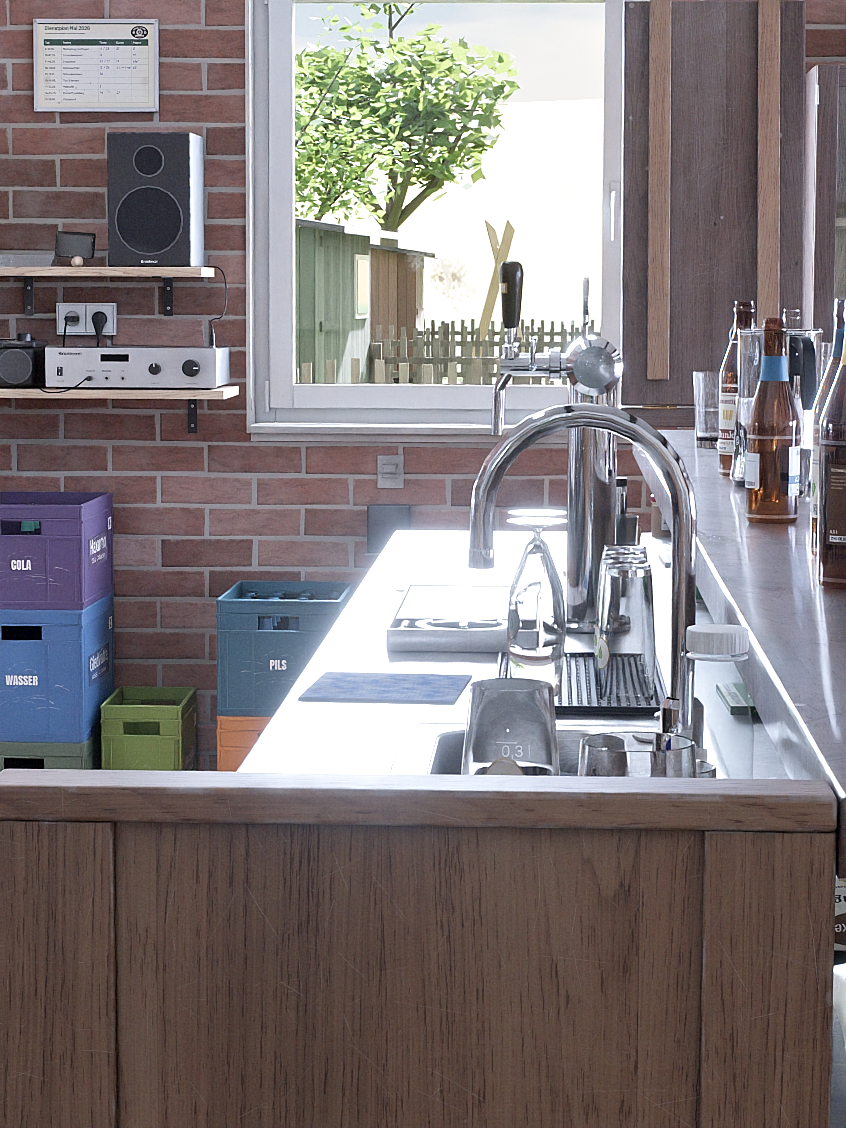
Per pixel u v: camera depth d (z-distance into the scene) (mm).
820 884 1339
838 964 1750
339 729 2679
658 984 1358
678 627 2351
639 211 5795
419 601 3559
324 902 1363
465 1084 1369
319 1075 1373
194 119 6388
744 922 1343
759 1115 1354
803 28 5805
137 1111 1380
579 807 1337
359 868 1360
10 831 1359
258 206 6485
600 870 1353
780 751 1679
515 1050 1366
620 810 1337
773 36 5792
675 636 2354
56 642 6108
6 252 6451
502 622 3327
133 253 6211
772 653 1855
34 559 6093
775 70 5786
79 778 1371
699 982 1356
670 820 1336
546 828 1352
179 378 6167
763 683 1819
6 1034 1371
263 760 2501
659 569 4232
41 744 6138
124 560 6516
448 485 6454
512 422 6509
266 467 6471
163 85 6382
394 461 6447
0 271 6212
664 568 4248
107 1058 1370
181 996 1372
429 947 1362
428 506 6463
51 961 1366
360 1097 1373
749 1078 1352
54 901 1362
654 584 4015
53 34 6375
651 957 1356
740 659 1781
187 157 6175
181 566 6511
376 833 1357
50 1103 1374
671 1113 1365
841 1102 1452
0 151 6422
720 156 5794
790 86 5797
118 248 6213
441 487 6454
